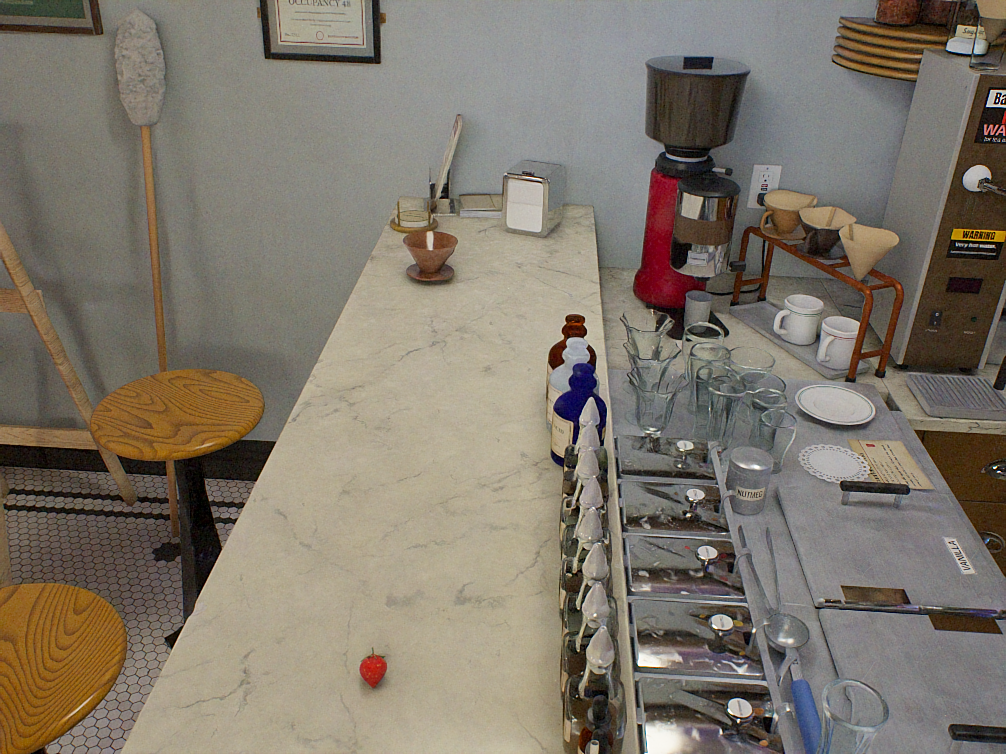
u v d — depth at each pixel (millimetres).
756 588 1359
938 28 2037
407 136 2359
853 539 1435
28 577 2490
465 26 2223
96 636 1383
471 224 2255
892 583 1348
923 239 1896
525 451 1388
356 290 1888
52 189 2483
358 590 1112
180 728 928
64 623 1404
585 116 2309
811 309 2057
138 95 2229
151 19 2227
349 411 1472
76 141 2415
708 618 1170
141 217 2507
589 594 926
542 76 2268
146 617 2373
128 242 2544
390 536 1203
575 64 2250
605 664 872
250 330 2653
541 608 1095
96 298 2633
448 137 2354
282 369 2709
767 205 2088
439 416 1468
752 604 1206
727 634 1121
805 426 1763
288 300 2601
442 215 2299
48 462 2913
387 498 1274
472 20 2215
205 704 956
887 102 2251
